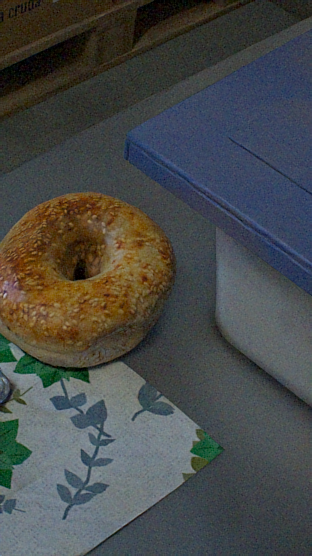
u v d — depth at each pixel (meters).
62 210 0.561
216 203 0.461
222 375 0.544
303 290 0.482
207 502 0.495
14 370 0.534
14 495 0.487
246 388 0.540
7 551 0.468
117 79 2.160
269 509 0.495
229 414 0.528
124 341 0.535
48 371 0.534
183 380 0.540
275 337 0.520
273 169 0.472
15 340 0.528
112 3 2.094
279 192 0.463
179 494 0.497
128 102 2.115
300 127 0.490
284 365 0.527
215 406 0.531
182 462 0.507
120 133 0.656
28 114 2.068
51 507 0.485
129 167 0.637
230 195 0.459
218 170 0.468
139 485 0.497
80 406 0.523
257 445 0.518
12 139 2.017
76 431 0.513
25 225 0.564
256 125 0.488
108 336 0.527
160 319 0.564
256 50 0.724
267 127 0.488
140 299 0.531
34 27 1.970
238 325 0.537
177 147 0.476
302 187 0.465
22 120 2.055
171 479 0.501
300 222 0.452
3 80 2.101
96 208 0.563
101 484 0.495
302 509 0.496
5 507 0.482
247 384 0.541
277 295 0.499
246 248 0.496
